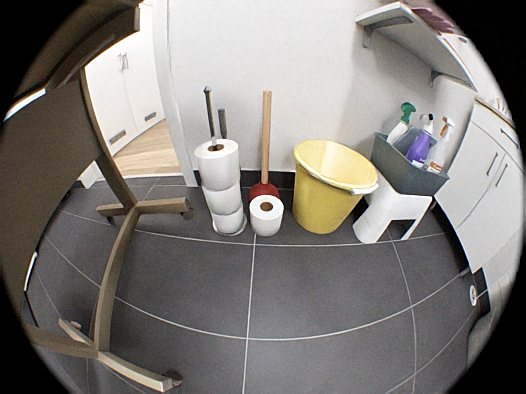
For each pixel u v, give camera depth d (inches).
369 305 13.15
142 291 14.21
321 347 10.67
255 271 17.51
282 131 20.32
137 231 20.69
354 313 12.87
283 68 13.78
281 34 10.32
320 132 19.79
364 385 5.55
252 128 20.25
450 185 15.98
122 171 34.70
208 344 11.11
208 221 22.70
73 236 17.54
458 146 12.63
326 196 15.28
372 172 15.55
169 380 5.75
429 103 10.76
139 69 41.53
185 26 8.63
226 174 14.31
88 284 12.19
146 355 8.39
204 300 14.70
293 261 18.36
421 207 14.37
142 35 28.98
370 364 7.53
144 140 51.67
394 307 11.98
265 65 13.65
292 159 23.62
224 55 12.61
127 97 42.63
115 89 33.68
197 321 12.85
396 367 5.58
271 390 7.40
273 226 19.51
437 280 12.07
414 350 6.07
